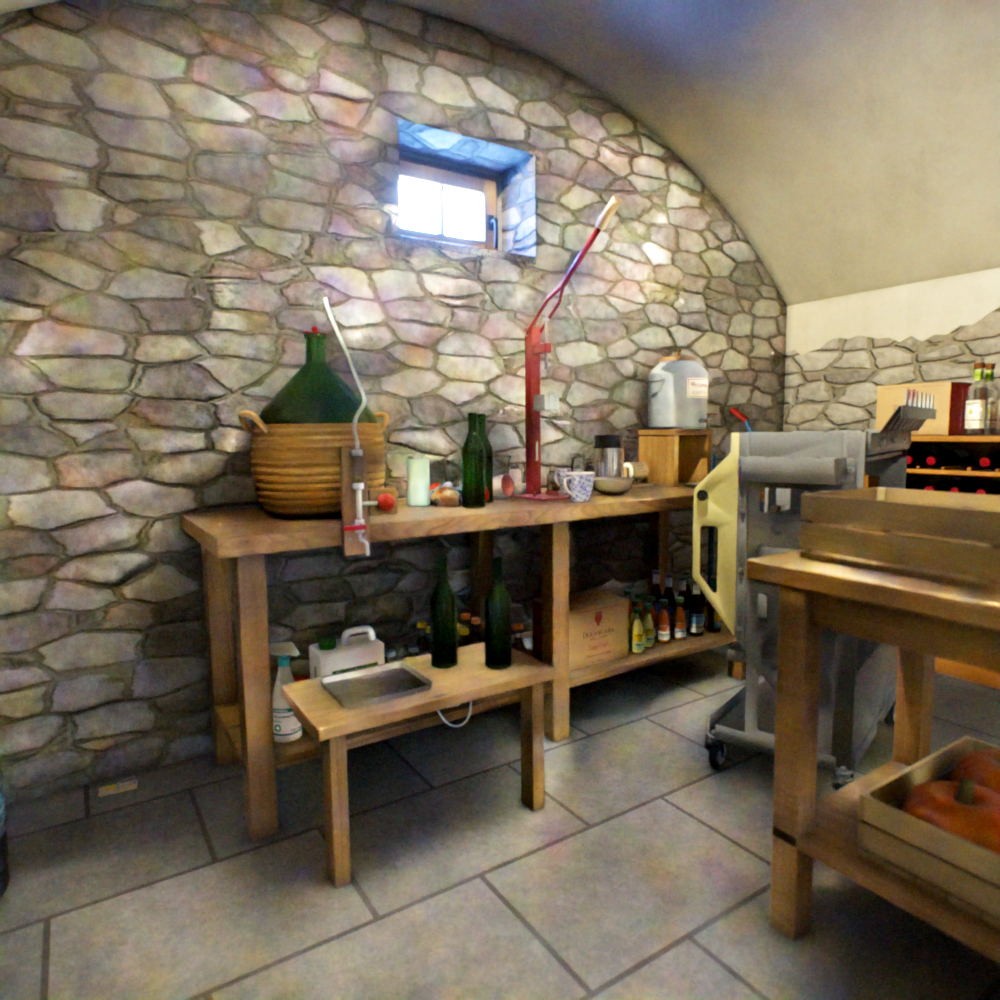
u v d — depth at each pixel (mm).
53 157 1830
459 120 2484
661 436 2802
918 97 2397
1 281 1790
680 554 3324
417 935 1381
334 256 2270
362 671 1765
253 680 1671
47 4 1797
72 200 1861
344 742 1506
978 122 2388
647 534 3188
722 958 1311
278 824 1779
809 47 2355
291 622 2288
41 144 1813
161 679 2080
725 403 3419
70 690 1950
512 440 2724
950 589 1073
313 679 1743
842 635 1763
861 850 1271
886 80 2382
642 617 2717
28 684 1893
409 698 1611
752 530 1894
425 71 2396
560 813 1814
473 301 2576
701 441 2885
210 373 2088
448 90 2450
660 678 2783
